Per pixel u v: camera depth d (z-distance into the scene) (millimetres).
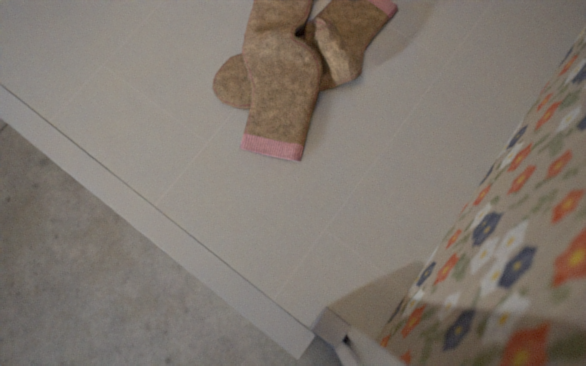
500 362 191
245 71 488
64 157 480
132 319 1275
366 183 461
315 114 482
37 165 1403
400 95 485
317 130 478
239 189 463
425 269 426
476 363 210
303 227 451
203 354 1246
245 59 485
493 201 368
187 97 491
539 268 216
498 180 398
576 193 234
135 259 1319
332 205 456
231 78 486
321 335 399
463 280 305
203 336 1259
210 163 471
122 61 505
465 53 497
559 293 185
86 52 509
